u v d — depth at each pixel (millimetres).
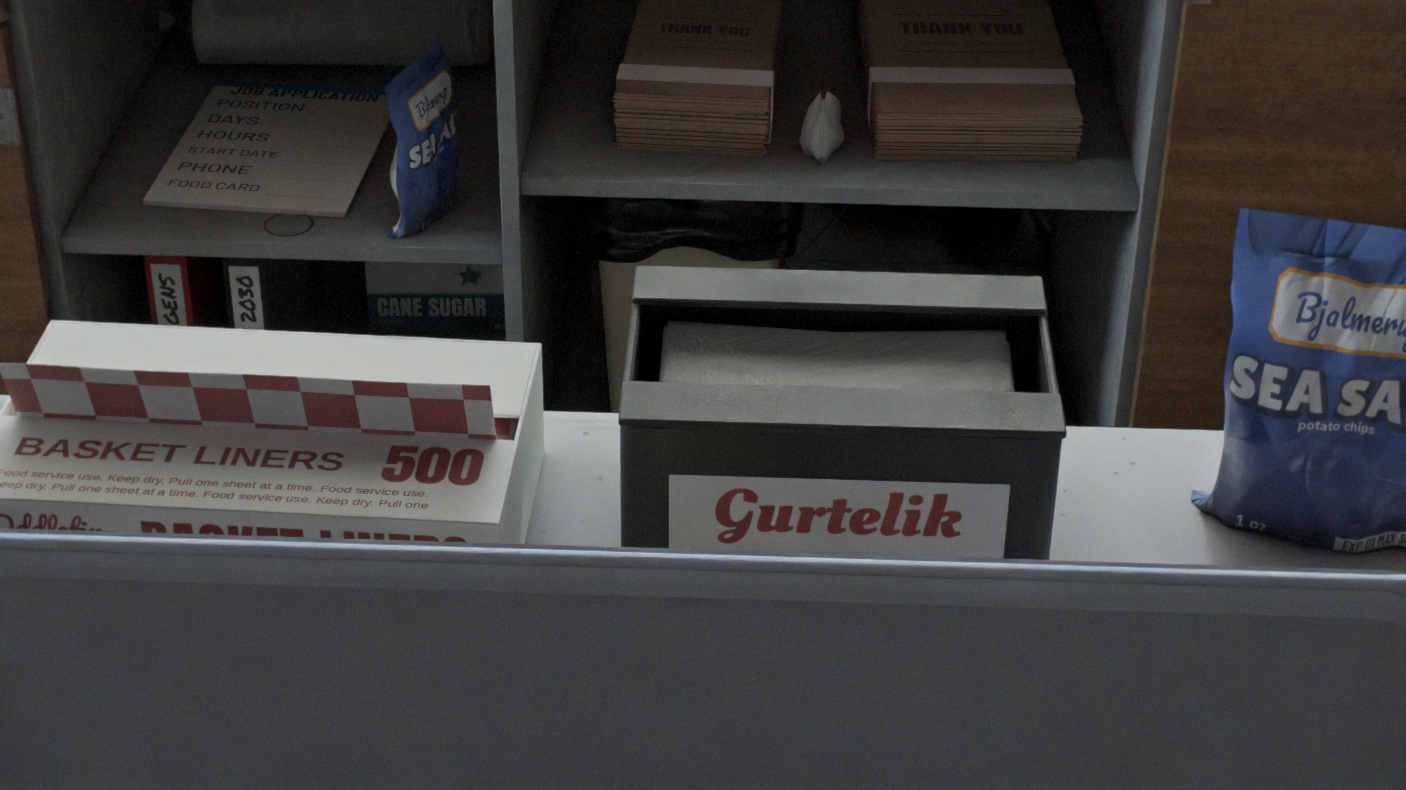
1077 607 573
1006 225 3080
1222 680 581
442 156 2457
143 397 1126
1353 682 580
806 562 577
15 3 2283
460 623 580
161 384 1118
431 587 576
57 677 591
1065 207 2377
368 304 2935
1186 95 2271
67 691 593
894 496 1080
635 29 2524
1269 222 1122
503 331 2959
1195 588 573
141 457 1117
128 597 580
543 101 2521
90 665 589
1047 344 1125
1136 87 2410
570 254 3029
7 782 606
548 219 2708
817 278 1167
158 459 1116
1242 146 2298
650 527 1094
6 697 594
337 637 583
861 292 1157
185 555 579
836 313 1183
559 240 2861
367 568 577
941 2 2620
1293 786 594
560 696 589
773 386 1087
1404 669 578
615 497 1209
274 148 2586
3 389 2494
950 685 584
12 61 2308
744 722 591
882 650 580
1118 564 579
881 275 1170
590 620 579
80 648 587
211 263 2685
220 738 598
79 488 1096
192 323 2609
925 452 1067
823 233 3095
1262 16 2226
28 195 2371
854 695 586
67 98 2442
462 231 2453
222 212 2480
